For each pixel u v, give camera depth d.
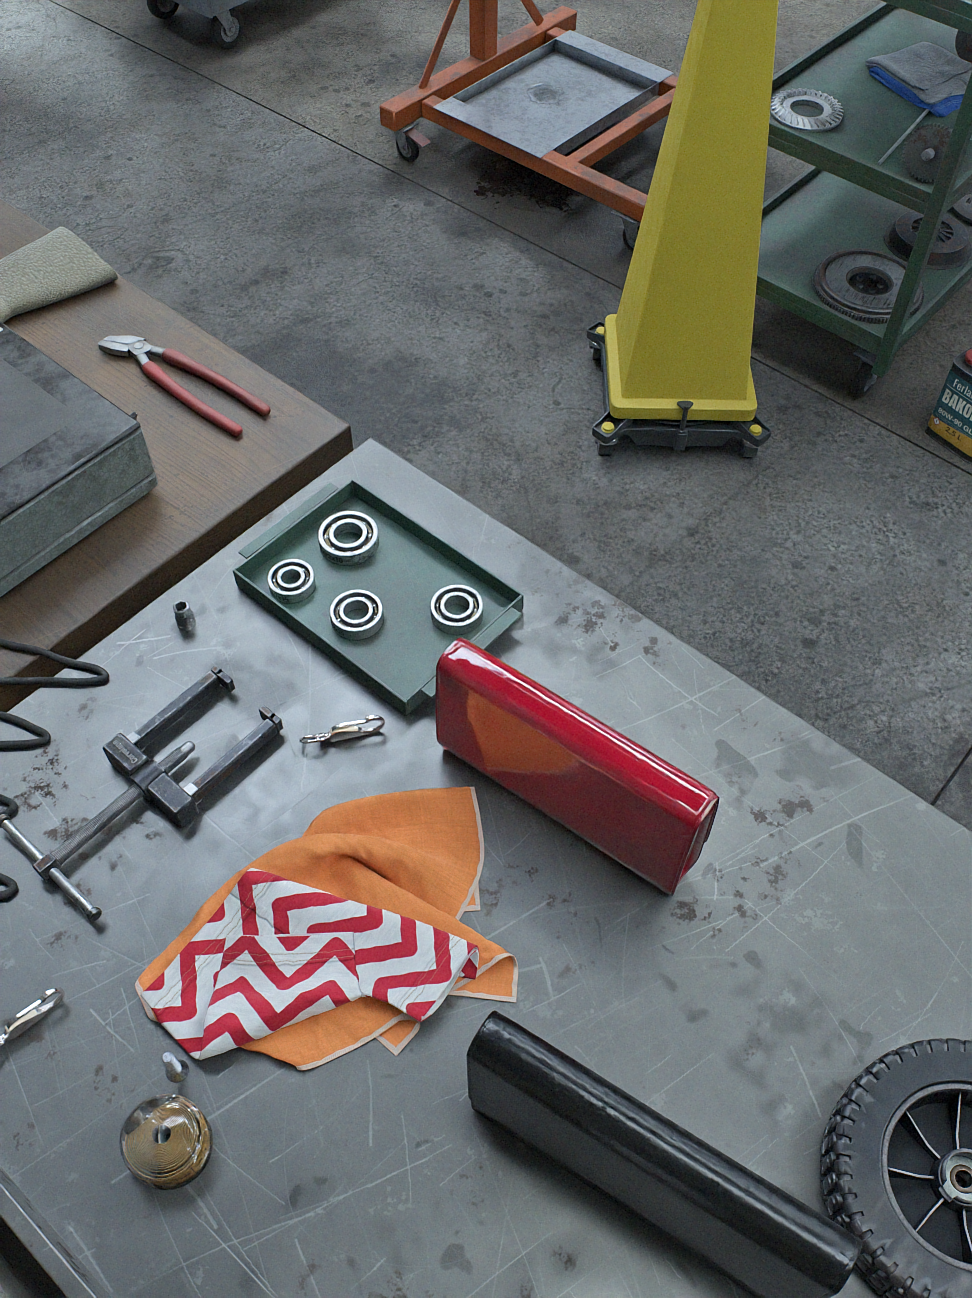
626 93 3.236
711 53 1.905
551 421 2.614
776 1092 0.882
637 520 2.439
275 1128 0.864
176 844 1.003
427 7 3.798
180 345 1.394
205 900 0.972
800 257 2.661
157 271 2.934
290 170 3.210
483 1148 0.857
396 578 1.177
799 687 2.191
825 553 2.389
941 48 2.500
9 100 3.441
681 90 2.040
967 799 2.051
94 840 1.004
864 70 2.498
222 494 1.248
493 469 2.523
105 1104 0.872
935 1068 0.845
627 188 2.893
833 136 2.332
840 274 2.586
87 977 0.931
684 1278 0.805
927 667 2.221
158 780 1.008
